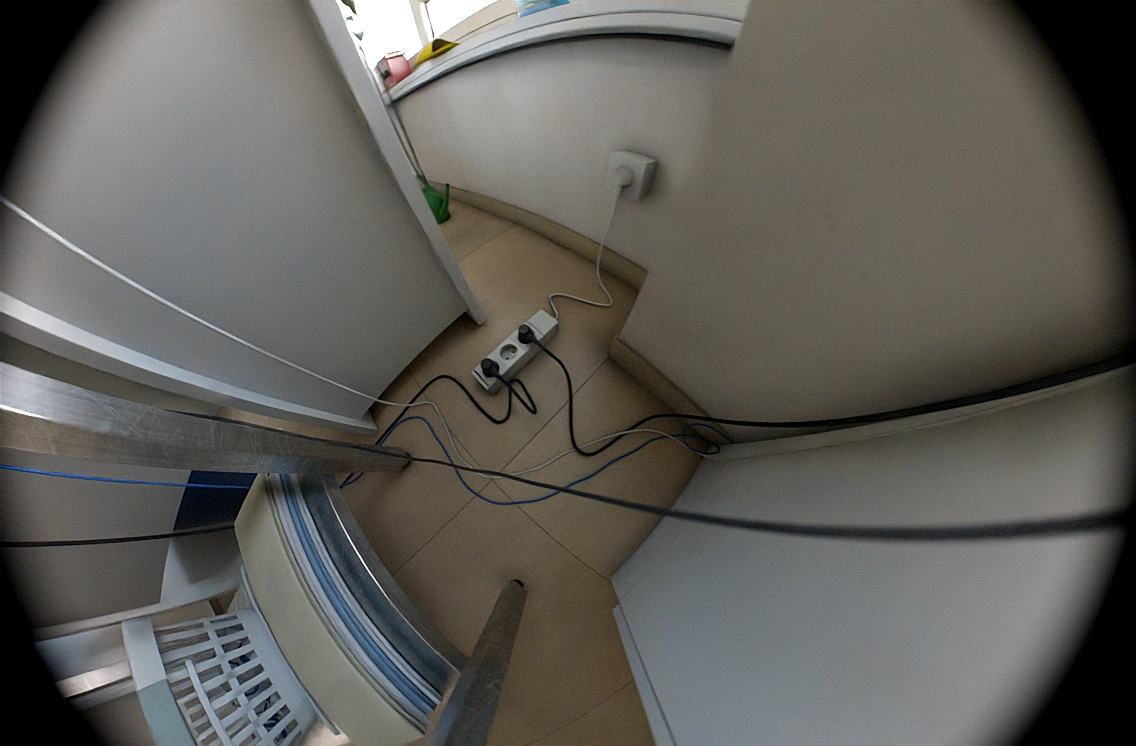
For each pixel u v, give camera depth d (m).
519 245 0.641
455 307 0.438
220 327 0.083
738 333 0.204
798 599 0.067
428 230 0.254
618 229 0.452
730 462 0.302
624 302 0.545
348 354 0.280
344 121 0.084
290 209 0.101
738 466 0.275
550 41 0.158
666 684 0.078
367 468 0.277
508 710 0.163
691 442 0.411
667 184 0.286
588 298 0.549
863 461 0.087
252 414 0.423
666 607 0.169
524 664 0.228
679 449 0.407
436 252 0.293
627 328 0.374
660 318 0.294
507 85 0.252
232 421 0.082
